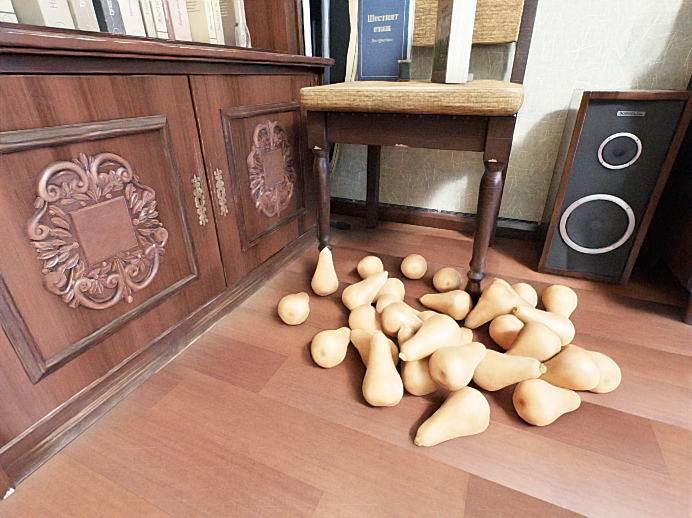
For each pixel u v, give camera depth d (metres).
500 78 1.048
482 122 0.670
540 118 1.049
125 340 0.595
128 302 0.583
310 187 1.083
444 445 0.534
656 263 1.016
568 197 0.902
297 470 0.502
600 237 0.908
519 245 1.162
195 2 0.783
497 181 0.699
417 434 0.530
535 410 0.535
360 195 1.382
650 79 0.921
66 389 0.520
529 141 1.084
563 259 0.967
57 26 0.543
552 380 0.586
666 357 0.696
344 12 1.093
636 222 0.866
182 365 0.688
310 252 1.129
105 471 0.503
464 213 1.246
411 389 0.591
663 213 0.888
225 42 0.892
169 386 0.641
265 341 0.749
